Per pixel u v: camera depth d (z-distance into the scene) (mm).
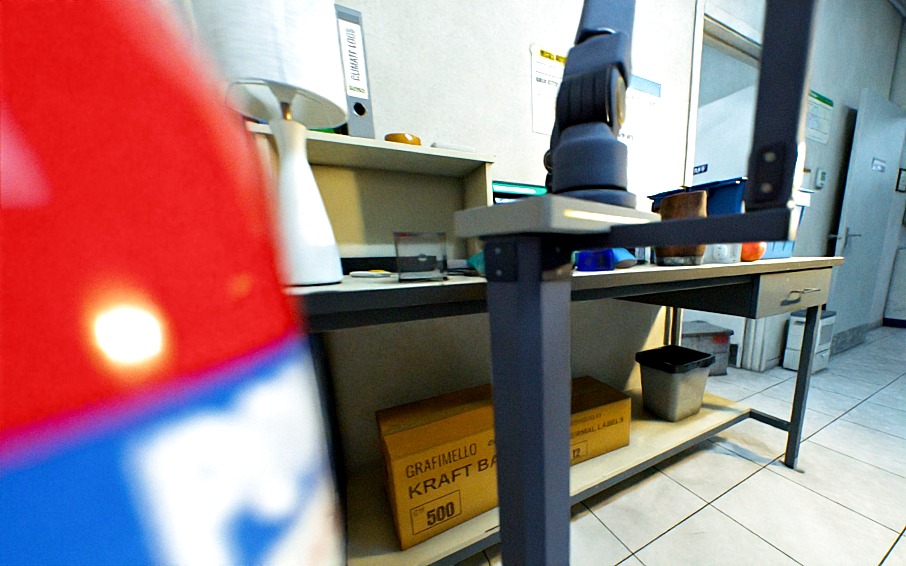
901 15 2756
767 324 2435
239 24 376
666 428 1348
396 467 769
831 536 1065
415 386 1189
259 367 63
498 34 1133
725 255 932
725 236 292
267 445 64
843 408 1910
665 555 1014
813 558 991
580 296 653
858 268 2827
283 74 399
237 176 61
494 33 1126
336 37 463
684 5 1535
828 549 1019
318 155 852
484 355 1309
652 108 1536
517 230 319
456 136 1119
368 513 938
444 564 817
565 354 393
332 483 1101
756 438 1630
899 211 3548
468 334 1260
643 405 1511
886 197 2886
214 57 385
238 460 57
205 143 53
